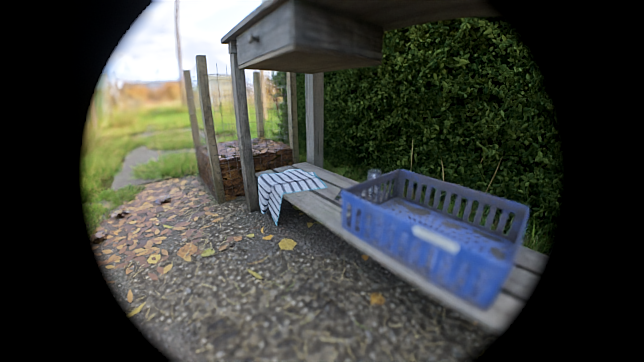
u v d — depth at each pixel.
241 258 0.753
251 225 0.957
